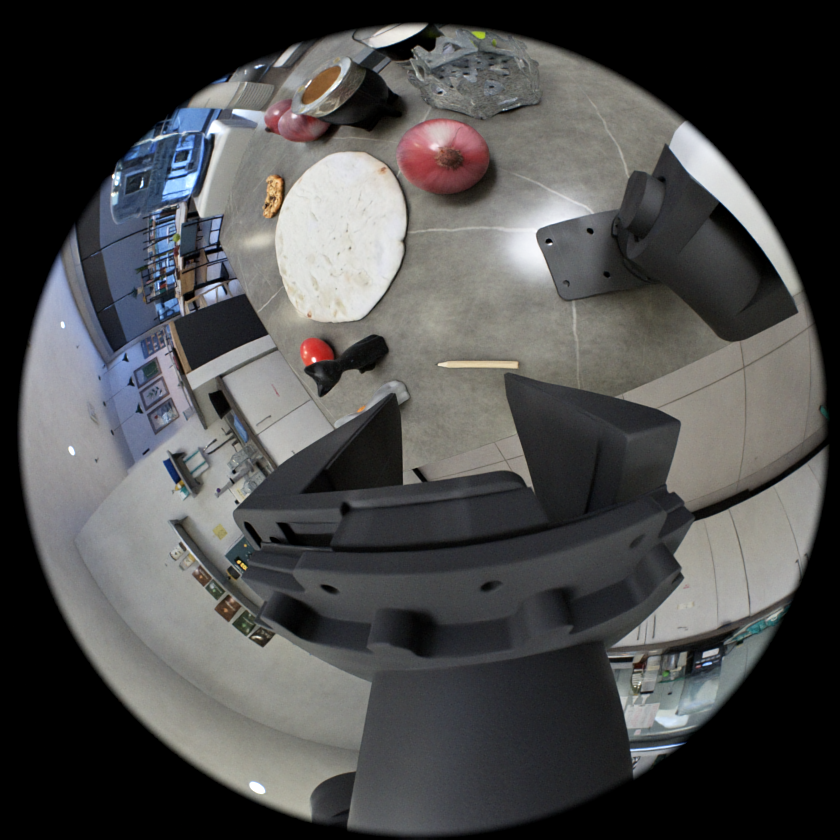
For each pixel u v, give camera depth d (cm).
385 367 31.7
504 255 16.7
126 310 144.2
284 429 125.6
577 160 7.0
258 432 113.8
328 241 22.6
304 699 89.8
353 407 40.5
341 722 90.5
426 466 187.5
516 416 9.7
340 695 110.8
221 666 64.6
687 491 77.1
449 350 25.5
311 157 14.8
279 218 23.0
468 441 31.5
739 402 38.1
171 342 298.9
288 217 22.4
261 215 24.5
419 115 8.4
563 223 11.6
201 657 57.3
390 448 9.1
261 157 15.0
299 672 104.6
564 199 10.6
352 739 80.0
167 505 93.5
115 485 109.0
